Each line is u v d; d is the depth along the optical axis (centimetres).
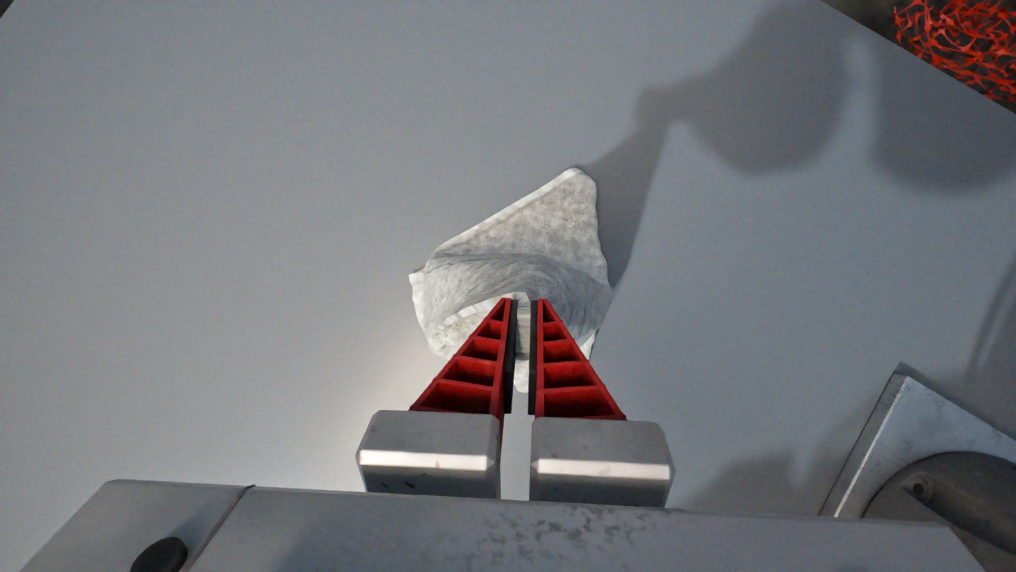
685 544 6.0
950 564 5.8
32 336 41.8
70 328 41.9
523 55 44.8
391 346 42.3
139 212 42.9
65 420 41.2
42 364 41.6
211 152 43.5
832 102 45.1
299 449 41.4
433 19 45.0
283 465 41.3
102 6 44.4
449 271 32.1
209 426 41.4
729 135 44.6
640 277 43.3
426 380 42.1
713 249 43.6
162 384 41.7
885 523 6.3
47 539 40.4
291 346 42.2
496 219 43.0
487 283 21.4
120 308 42.1
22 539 40.4
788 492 41.9
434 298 32.7
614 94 44.7
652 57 45.1
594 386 9.3
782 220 44.0
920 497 39.1
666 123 44.6
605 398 9.0
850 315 43.4
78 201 42.9
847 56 45.5
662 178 44.1
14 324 41.8
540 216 42.0
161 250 42.6
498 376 9.6
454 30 44.9
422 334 42.5
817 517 6.4
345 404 41.8
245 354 42.0
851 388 42.8
